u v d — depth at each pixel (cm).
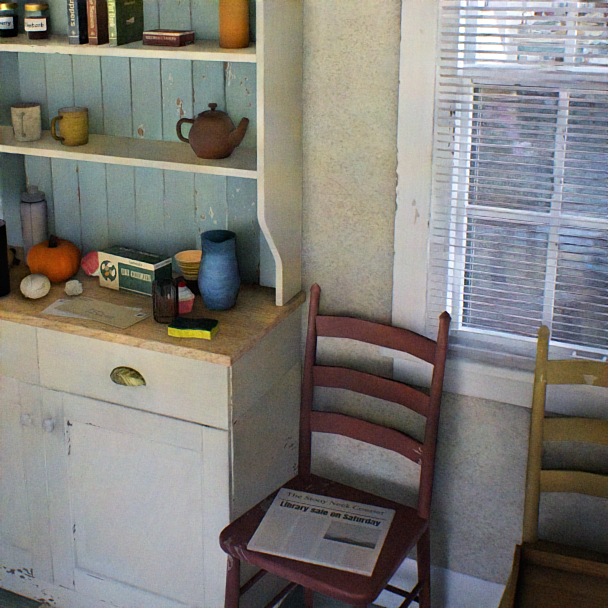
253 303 264.0
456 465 262.9
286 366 268.6
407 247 252.9
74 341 256.9
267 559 230.6
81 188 298.3
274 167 247.5
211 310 260.2
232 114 267.9
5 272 272.3
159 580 262.7
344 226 261.9
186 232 284.0
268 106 240.4
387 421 269.6
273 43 239.1
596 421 225.9
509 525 259.7
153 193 286.3
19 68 298.7
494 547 263.3
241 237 275.7
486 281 244.2
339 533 237.9
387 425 269.9
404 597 257.0
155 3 271.1
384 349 258.5
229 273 256.6
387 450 271.7
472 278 244.3
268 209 247.0
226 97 267.5
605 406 238.6
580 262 232.3
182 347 238.9
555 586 217.0
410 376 261.3
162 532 258.2
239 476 248.6
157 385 247.3
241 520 245.7
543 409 228.7
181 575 258.6
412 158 246.7
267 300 265.8
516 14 910.3
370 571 223.5
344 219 261.4
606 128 222.3
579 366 226.3
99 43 261.6
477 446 258.7
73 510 272.5
